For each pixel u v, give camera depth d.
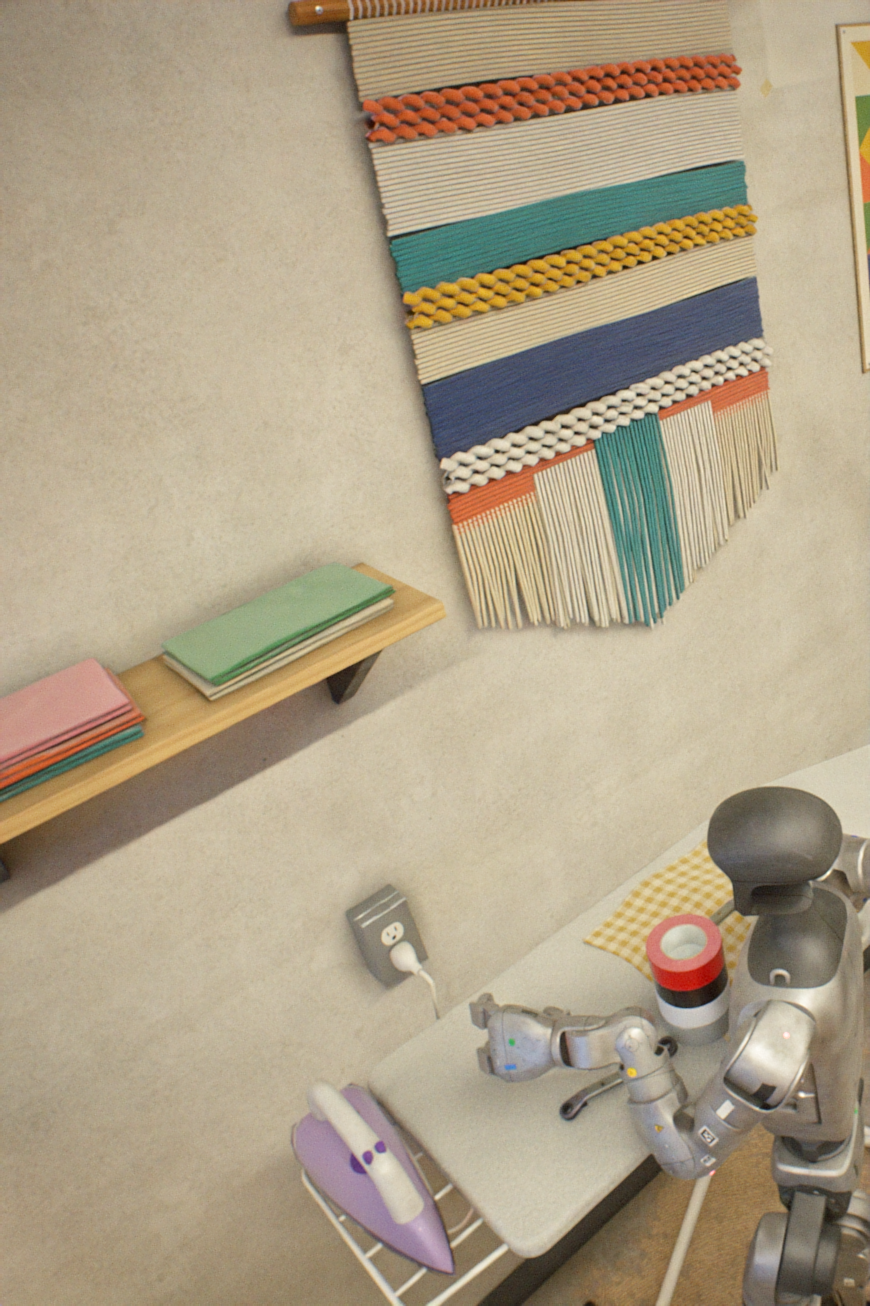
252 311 1.131
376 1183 1.080
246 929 1.287
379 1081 1.320
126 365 1.043
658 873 1.643
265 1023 1.334
